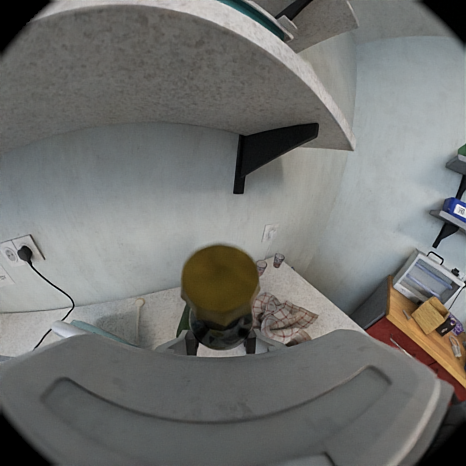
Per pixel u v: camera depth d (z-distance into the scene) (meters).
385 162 0.441
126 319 0.249
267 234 0.523
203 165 0.282
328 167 0.574
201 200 0.325
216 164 0.297
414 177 0.303
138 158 0.198
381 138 0.406
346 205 0.771
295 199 0.534
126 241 0.259
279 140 0.194
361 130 0.499
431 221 0.252
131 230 0.257
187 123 0.194
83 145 0.116
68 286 0.183
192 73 0.062
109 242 0.233
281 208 0.510
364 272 0.682
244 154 0.296
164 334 0.249
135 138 0.174
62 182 0.115
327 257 0.983
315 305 0.372
